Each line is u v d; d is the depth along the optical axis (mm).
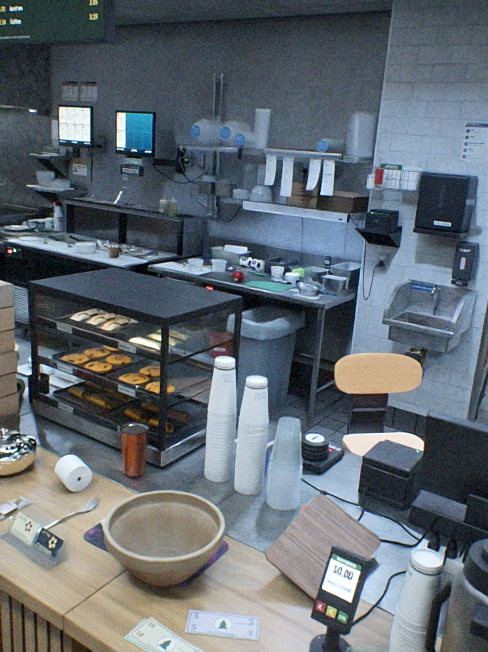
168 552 1573
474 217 3840
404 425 4370
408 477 1831
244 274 4719
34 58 5932
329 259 4651
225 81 5017
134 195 5819
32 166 6525
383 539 1698
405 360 2618
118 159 5839
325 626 1385
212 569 1542
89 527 1672
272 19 4699
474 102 3711
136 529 1576
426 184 3764
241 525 1726
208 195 4907
